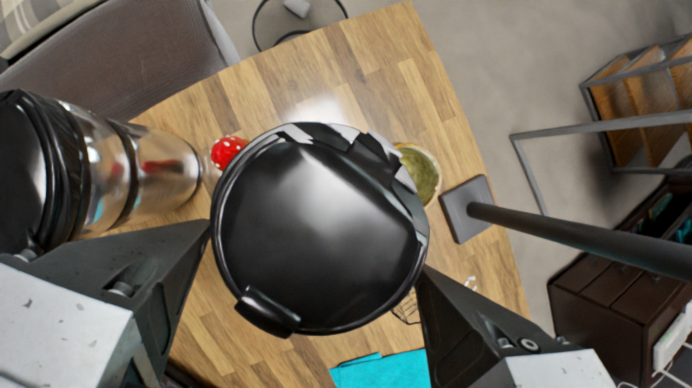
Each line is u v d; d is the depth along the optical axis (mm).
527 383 59
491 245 336
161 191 187
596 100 1166
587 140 1229
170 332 74
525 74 1149
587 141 1230
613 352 866
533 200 1190
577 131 794
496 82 1127
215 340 292
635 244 124
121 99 384
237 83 281
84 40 337
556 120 1189
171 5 376
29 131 80
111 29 346
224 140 202
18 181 79
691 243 1070
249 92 283
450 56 1089
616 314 824
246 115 284
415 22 305
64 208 91
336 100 297
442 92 314
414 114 311
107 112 387
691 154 1437
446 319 95
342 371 307
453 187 321
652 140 1007
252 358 300
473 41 1101
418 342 330
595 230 154
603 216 1279
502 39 1122
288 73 288
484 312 92
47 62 327
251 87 283
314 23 1001
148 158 168
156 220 276
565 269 1253
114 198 127
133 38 355
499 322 87
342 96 298
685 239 993
